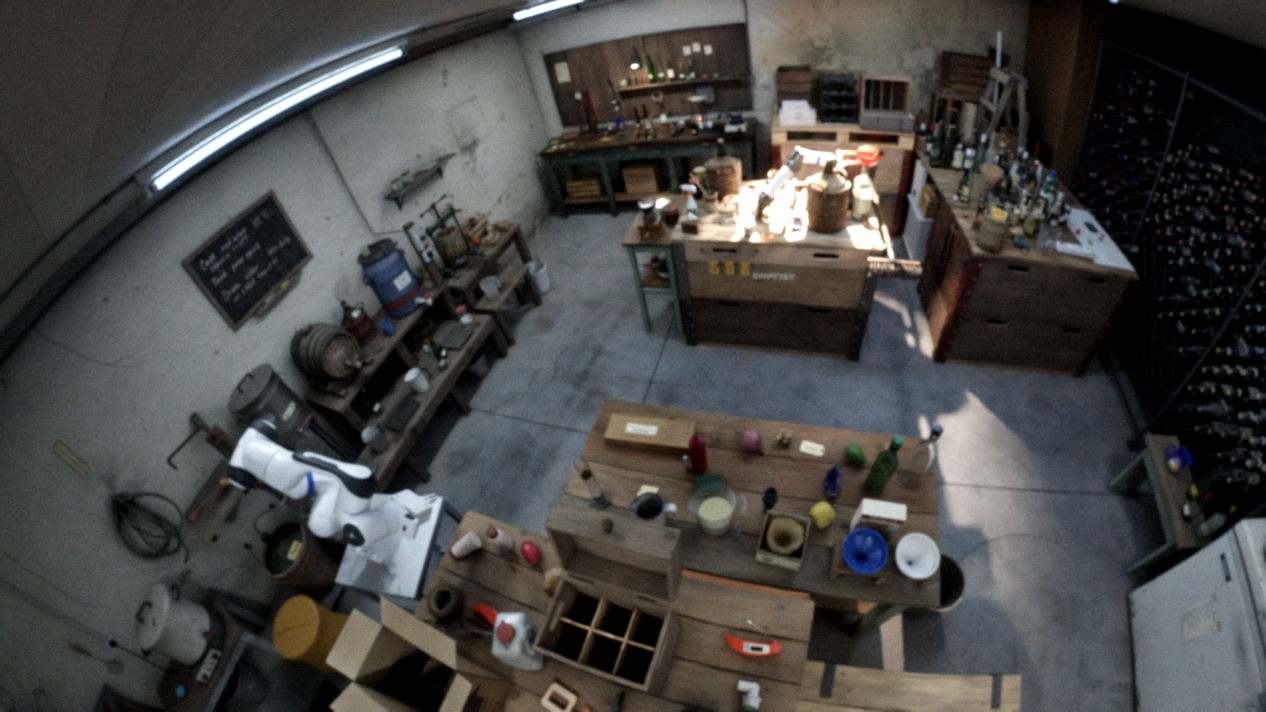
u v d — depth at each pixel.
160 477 1.507
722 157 2.516
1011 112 2.524
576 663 0.827
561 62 4.047
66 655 0.743
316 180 2.330
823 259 2.183
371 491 0.993
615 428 1.604
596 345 3.226
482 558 1.305
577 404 2.853
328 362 2.171
